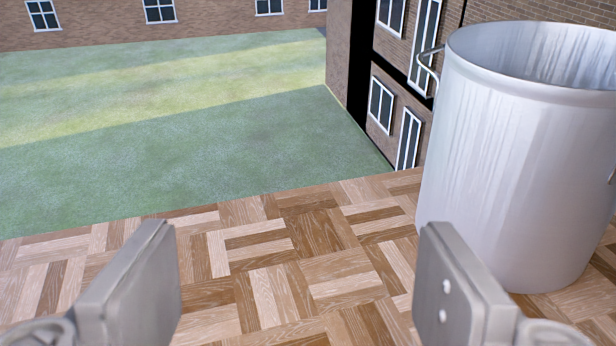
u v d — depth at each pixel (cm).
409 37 1035.7
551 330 7.7
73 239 75.1
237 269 68.9
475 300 8.1
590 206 54.7
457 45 66.1
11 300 64.3
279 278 67.3
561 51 68.6
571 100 46.6
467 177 58.7
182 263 70.1
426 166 69.3
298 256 71.2
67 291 65.5
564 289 65.2
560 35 67.6
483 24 67.4
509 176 54.4
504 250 60.2
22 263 70.5
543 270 60.9
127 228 77.3
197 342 58.1
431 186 66.9
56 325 7.6
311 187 87.3
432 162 65.9
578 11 582.0
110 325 7.9
